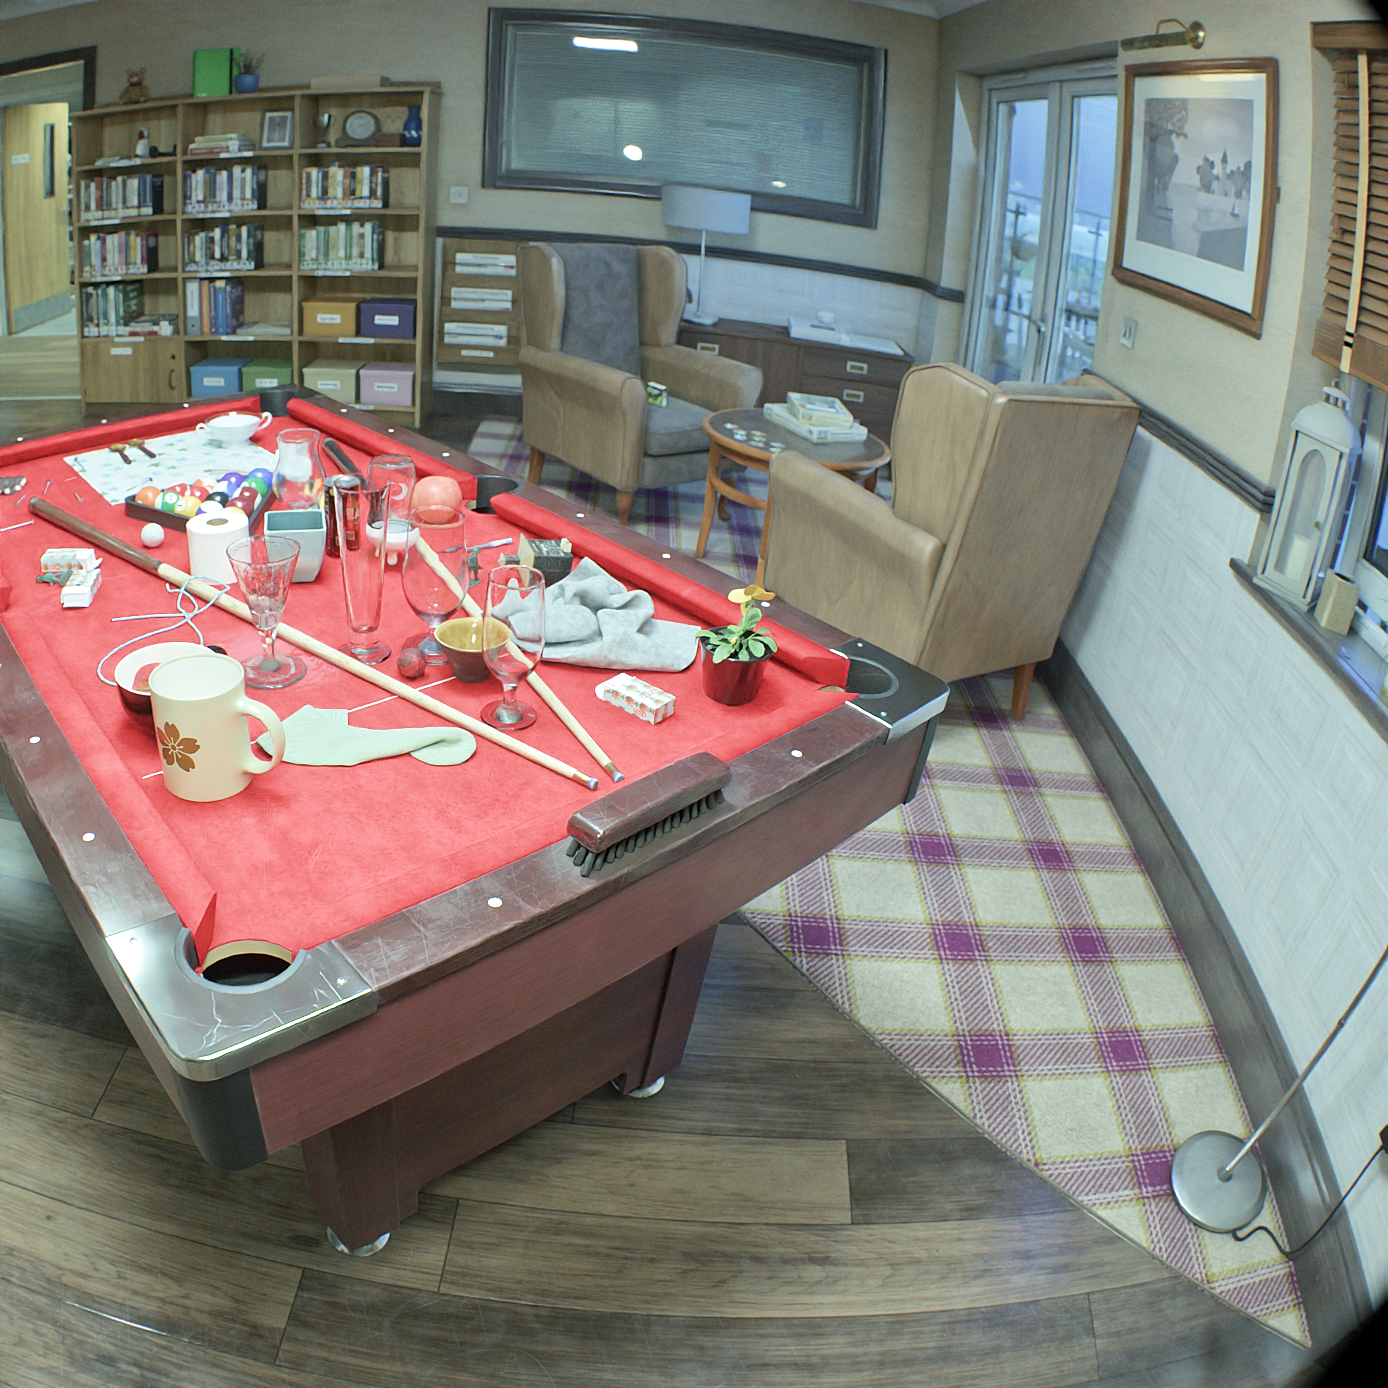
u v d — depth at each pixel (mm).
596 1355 1148
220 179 4466
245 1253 1278
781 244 4509
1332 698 1385
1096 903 1963
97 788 971
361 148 4288
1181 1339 983
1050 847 2151
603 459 3578
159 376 4977
